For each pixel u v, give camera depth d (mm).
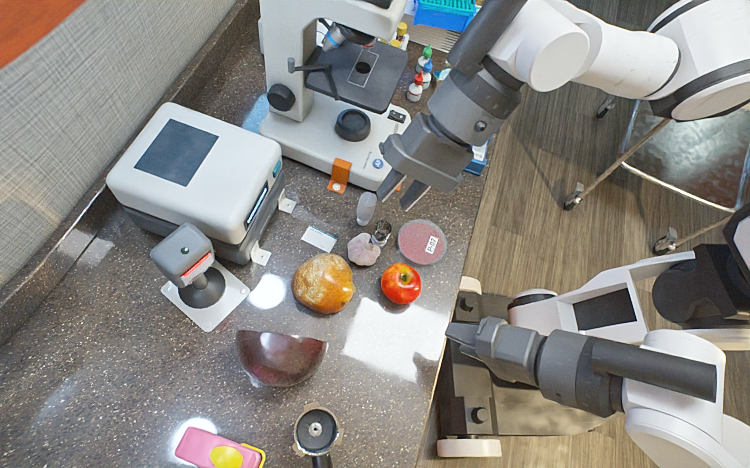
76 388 618
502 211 1961
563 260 1894
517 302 1099
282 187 760
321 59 696
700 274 798
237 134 667
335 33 623
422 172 554
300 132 806
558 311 1009
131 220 704
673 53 539
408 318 733
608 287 942
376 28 594
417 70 985
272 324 695
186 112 671
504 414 1404
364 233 754
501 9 432
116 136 709
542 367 520
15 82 529
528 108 2271
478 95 480
